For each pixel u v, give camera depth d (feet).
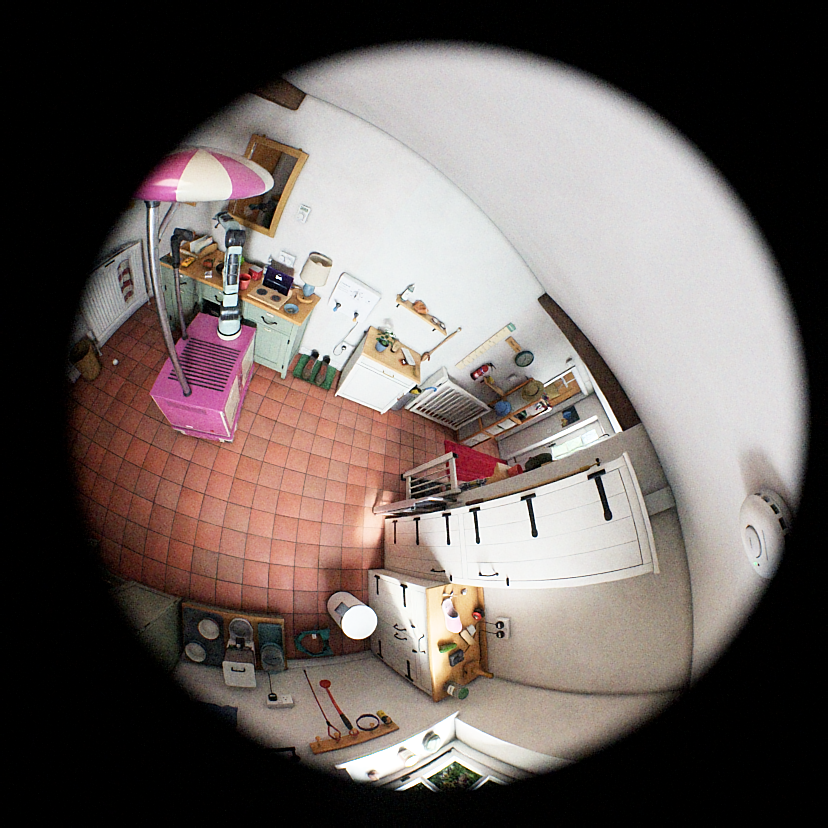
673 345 0.803
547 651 2.004
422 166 2.465
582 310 2.754
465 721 1.083
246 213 2.338
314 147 1.653
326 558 4.330
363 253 4.126
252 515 3.568
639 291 0.875
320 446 5.776
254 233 2.875
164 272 1.685
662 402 1.389
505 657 2.420
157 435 2.296
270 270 3.384
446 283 5.054
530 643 2.309
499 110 0.359
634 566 1.452
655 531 1.808
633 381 2.125
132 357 1.851
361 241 3.850
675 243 0.332
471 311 5.848
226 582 2.309
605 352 2.926
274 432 4.897
